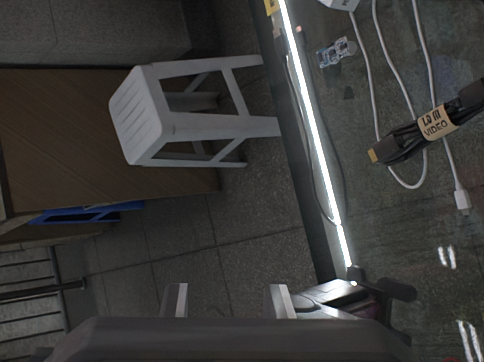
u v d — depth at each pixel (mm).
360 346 215
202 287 2913
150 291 3310
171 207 3058
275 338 218
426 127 613
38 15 2287
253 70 2468
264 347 212
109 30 2410
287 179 2376
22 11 2261
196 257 2927
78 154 2452
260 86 2445
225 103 2632
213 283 2838
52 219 3345
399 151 636
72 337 223
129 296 3507
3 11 2228
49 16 2306
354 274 722
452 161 614
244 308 2673
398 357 214
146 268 3319
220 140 2687
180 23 2571
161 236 3162
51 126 2427
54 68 2549
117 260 3580
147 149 2211
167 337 216
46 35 2284
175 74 2231
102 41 2385
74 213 3154
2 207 2291
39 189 2349
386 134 656
